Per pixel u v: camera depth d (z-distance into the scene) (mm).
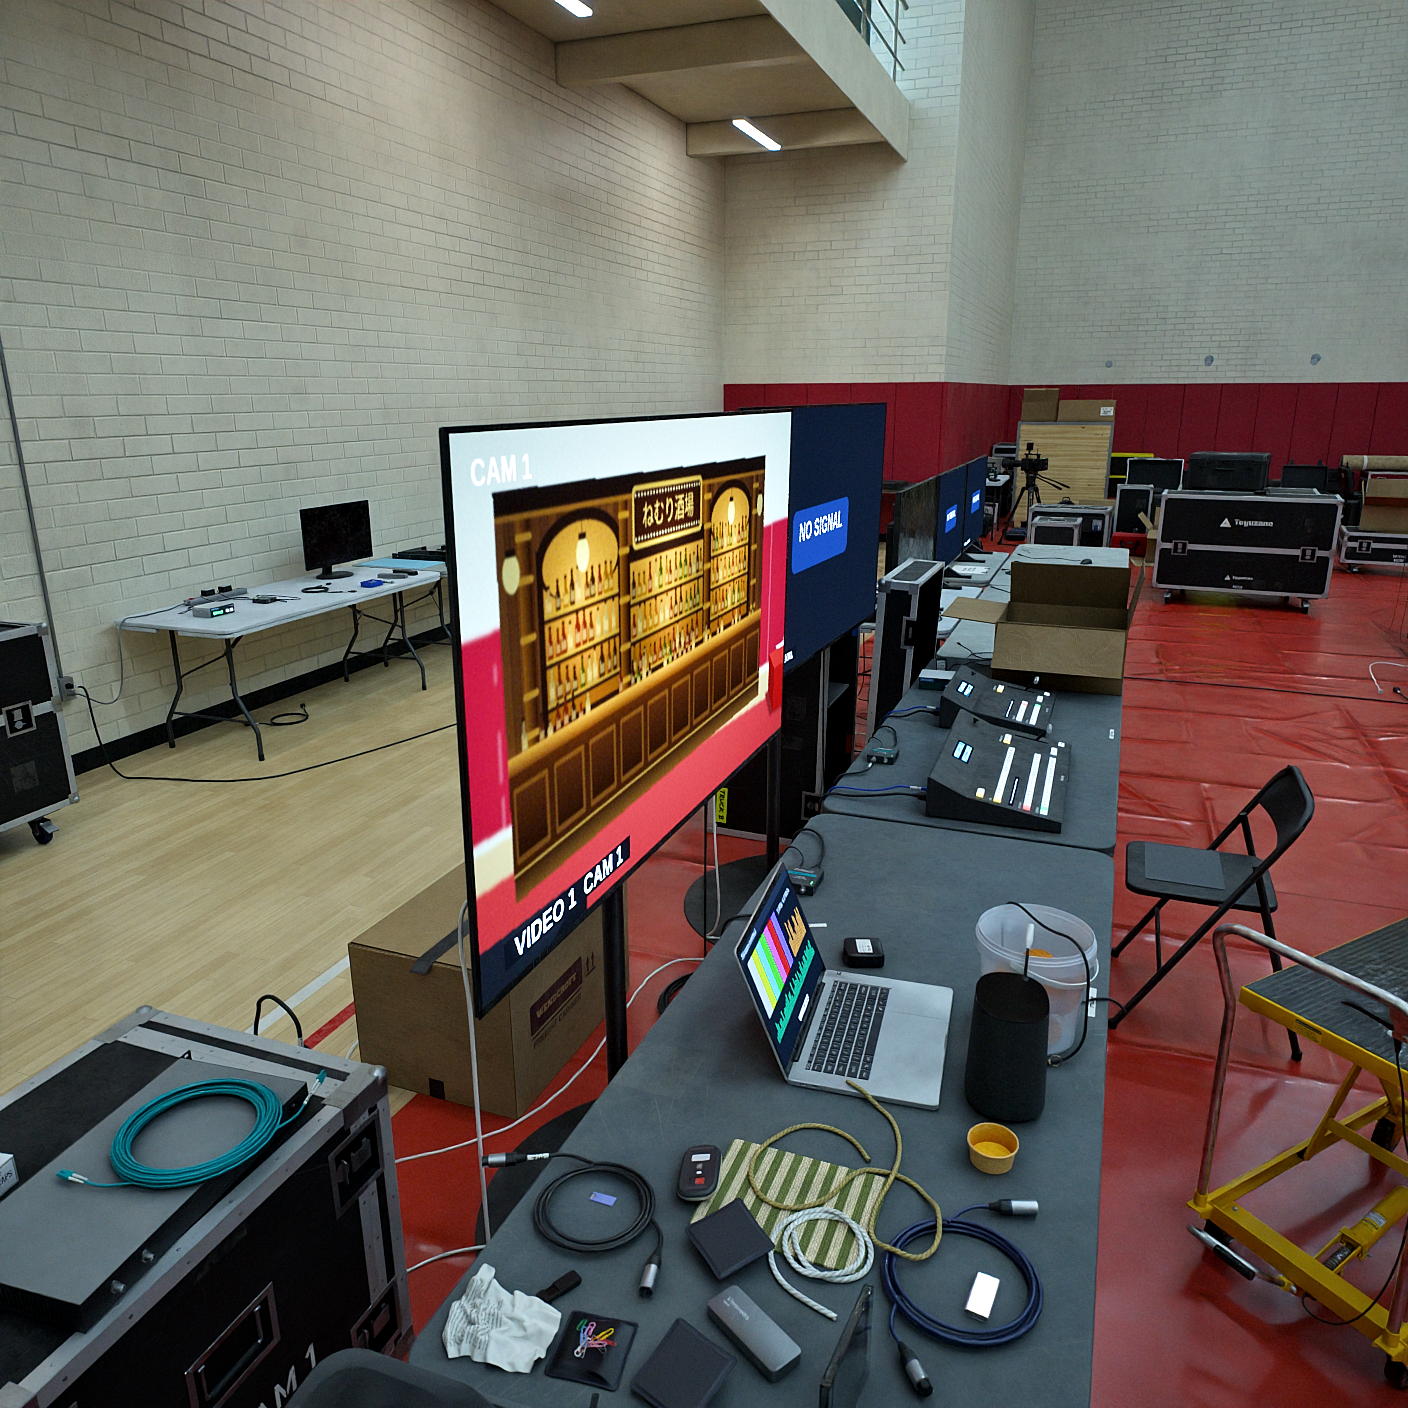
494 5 7960
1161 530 9147
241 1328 1521
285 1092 1637
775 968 1808
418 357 7512
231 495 6026
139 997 3313
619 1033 2334
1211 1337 2102
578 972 2987
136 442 5406
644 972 3437
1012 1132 1553
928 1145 1578
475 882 1463
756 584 2466
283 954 3563
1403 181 16903
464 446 1320
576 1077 2912
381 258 7040
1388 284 17330
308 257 6414
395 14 6940
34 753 4313
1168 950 3554
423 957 2726
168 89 5385
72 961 3526
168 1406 1390
